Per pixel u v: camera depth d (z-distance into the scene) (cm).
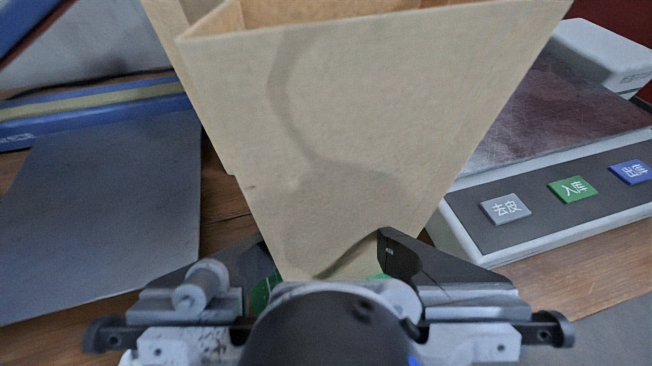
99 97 39.4
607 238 30.5
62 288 25.0
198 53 6.1
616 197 26.5
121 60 54.4
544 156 30.3
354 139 10.1
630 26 57.3
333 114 8.8
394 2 13.3
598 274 27.9
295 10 12.3
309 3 12.2
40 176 33.7
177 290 8.9
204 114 28.4
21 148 40.7
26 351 24.1
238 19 8.8
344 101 8.5
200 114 28.2
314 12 12.6
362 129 9.8
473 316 9.5
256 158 9.3
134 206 30.7
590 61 37.6
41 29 30.8
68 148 36.8
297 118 8.5
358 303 6.6
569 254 29.3
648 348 93.0
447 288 10.4
